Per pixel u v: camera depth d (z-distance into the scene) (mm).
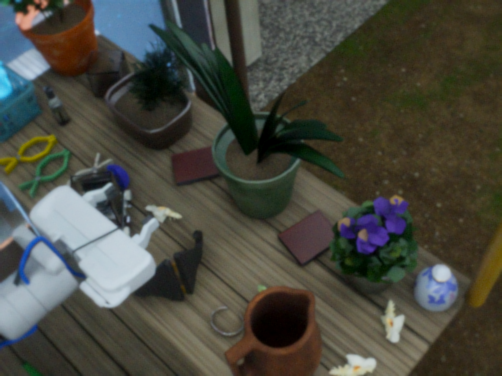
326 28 3223
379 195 2577
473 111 2810
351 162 2692
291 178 1106
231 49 2438
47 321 1968
